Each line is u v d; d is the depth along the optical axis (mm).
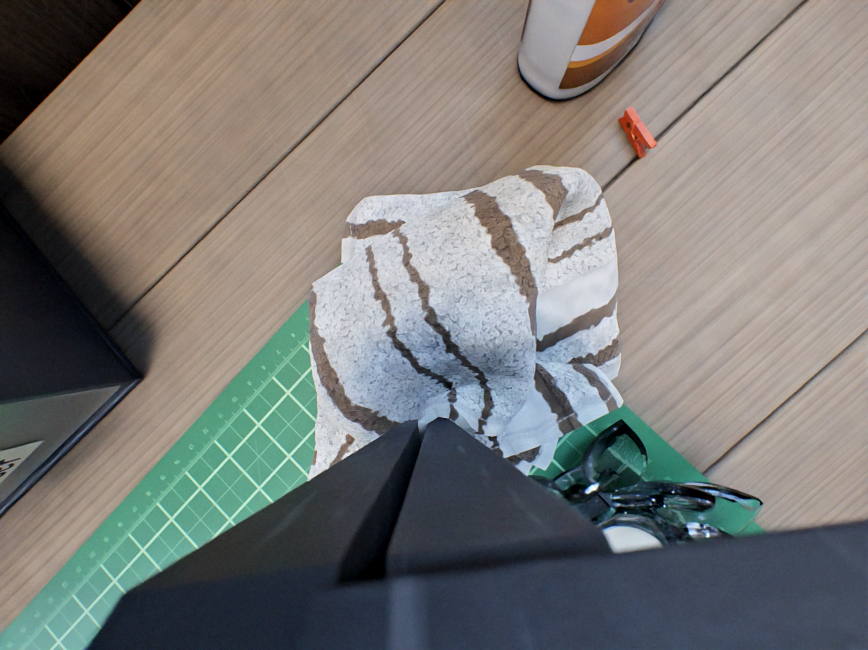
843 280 141
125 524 161
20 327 136
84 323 161
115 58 174
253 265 163
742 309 143
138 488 161
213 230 166
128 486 164
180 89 170
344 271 118
